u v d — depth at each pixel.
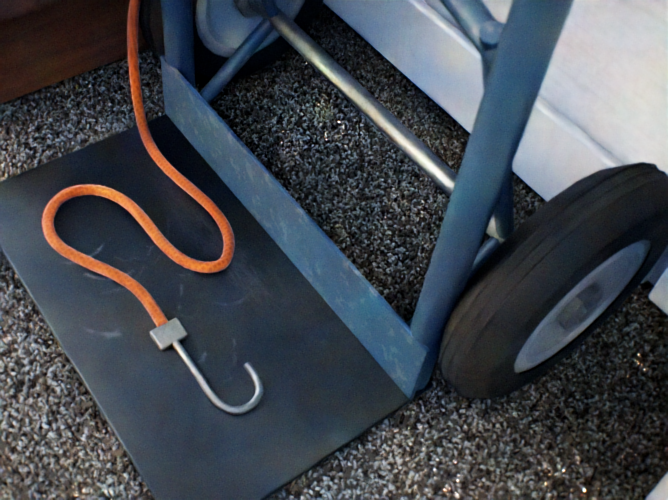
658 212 0.503
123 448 0.565
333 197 0.735
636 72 0.618
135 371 0.599
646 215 0.494
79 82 0.798
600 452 0.602
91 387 0.589
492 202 0.443
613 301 0.633
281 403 0.593
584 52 0.651
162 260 0.663
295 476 0.561
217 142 0.693
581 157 0.686
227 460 0.563
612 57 0.630
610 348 0.658
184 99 0.712
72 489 0.559
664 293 0.670
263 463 0.564
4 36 0.722
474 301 0.492
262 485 0.554
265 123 0.786
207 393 0.588
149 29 0.704
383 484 0.574
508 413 0.620
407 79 0.840
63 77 0.792
